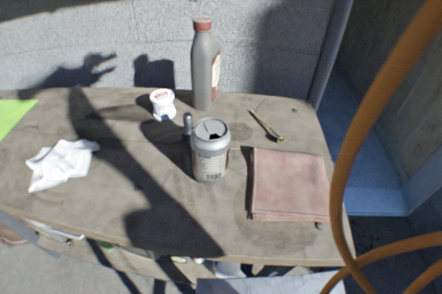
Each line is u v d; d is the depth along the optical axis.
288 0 0.517
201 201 0.396
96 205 0.387
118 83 0.794
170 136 0.513
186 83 0.764
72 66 0.753
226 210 0.383
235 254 0.329
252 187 0.406
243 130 0.525
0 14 0.595
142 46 0.676
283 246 0.334
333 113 1.959
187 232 0.355
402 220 1.177
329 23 0.536
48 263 1.036
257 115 0.551
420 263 0.968
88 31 0.646
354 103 2.093
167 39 0.651
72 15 0.605
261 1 0.532
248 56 0.660
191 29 0.619
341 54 2.478
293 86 0.711
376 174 1.451
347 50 2.308
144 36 0.649
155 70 0.739
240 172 0.440
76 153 0.452
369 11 1.787
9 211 0.391
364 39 1.933
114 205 0.388
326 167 0.445
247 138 0.507
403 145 1.395
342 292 0.373
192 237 0.349
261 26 0.584
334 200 0.089
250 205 0.387
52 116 0.581
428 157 1.134
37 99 0.653
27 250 1.074
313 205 0.376
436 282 0.847
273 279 0.406
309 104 0.603
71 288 0.958
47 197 0.394
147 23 0.617
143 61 0.717
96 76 0.781
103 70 0.757
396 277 0.940
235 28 0.601
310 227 0.354
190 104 0.598
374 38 1.755
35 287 0.935
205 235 0.352
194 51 0.461
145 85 0.789
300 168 0.436
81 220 0.364
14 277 0.953
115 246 0.905
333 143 1.681
